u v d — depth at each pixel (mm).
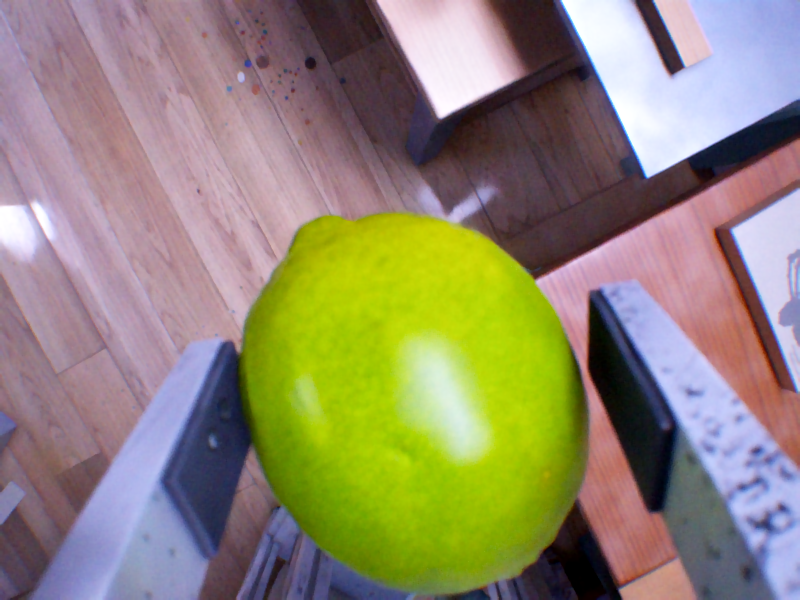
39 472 1315
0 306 1263
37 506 1326
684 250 429
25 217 1237
